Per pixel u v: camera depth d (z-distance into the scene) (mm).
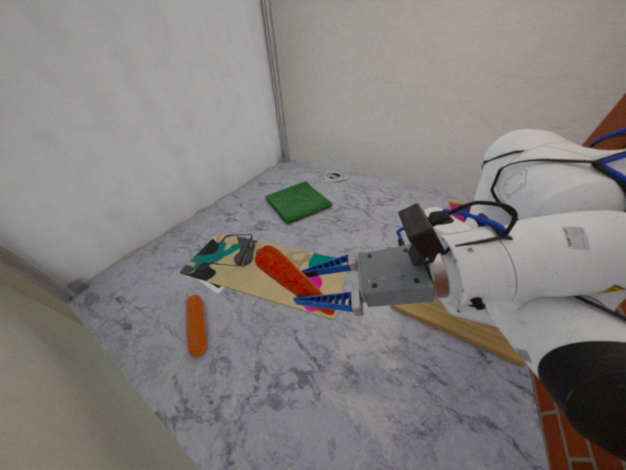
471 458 329
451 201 885
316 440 352
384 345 461
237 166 1010
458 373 416
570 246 184
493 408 374
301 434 358
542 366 190
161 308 554
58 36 459
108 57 540
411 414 372
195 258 686
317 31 974
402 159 1117
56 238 553
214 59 771
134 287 610
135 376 435
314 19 953
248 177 1108
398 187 997
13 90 433
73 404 400
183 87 704
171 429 370
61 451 300
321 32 968
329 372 426
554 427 604
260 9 867
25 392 340
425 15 768
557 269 188
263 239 749
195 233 791
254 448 347
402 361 436
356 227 780
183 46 666
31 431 292
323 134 1274
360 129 1139
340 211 864
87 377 517
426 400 386
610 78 645
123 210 665
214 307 550
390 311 521
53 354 491
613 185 226
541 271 192
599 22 601
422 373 419
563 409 170
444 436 349
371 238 730
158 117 671
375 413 375
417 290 230
